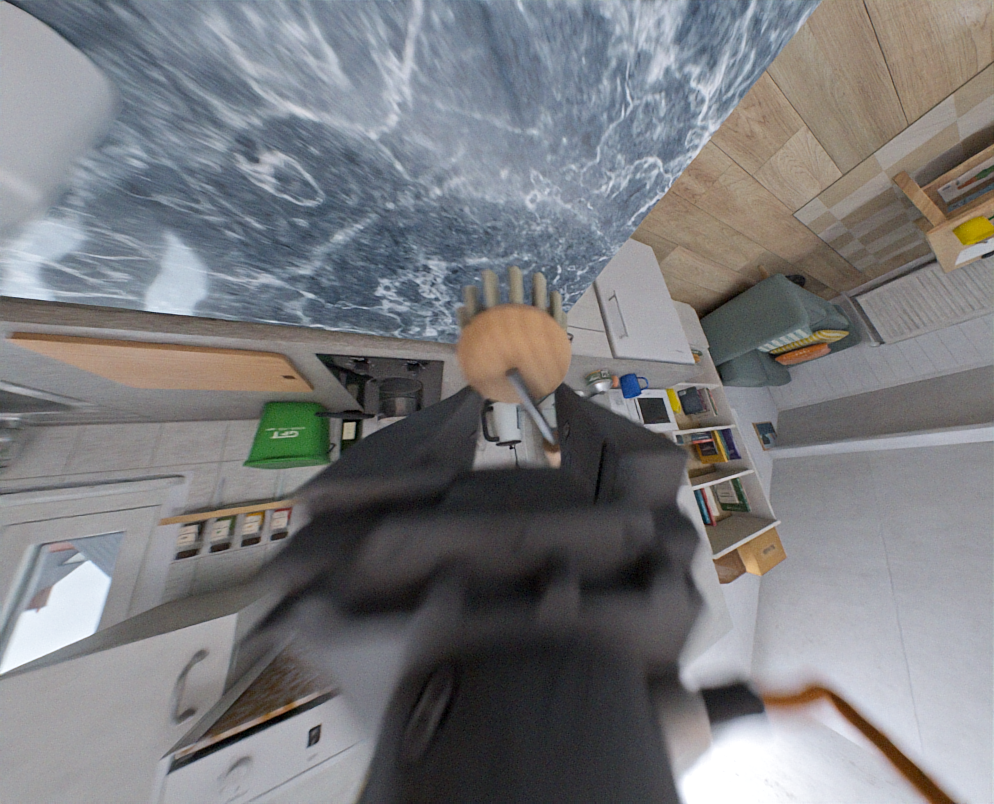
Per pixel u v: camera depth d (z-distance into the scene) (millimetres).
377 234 305
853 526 1594
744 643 1485
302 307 398
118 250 278
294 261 322
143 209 246
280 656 583
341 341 543
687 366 1141
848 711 50
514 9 172
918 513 1435
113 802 405
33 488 641
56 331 389
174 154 213
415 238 317
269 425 728
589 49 193
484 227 317
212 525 744
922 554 1313
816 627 1383
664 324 1176
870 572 1395
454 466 52
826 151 1092
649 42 195
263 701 452
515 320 83
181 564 697
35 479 642
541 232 336
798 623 1443
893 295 2026
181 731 451
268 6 157
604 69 204
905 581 1286
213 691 479
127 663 450
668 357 1096
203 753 422
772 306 1660
